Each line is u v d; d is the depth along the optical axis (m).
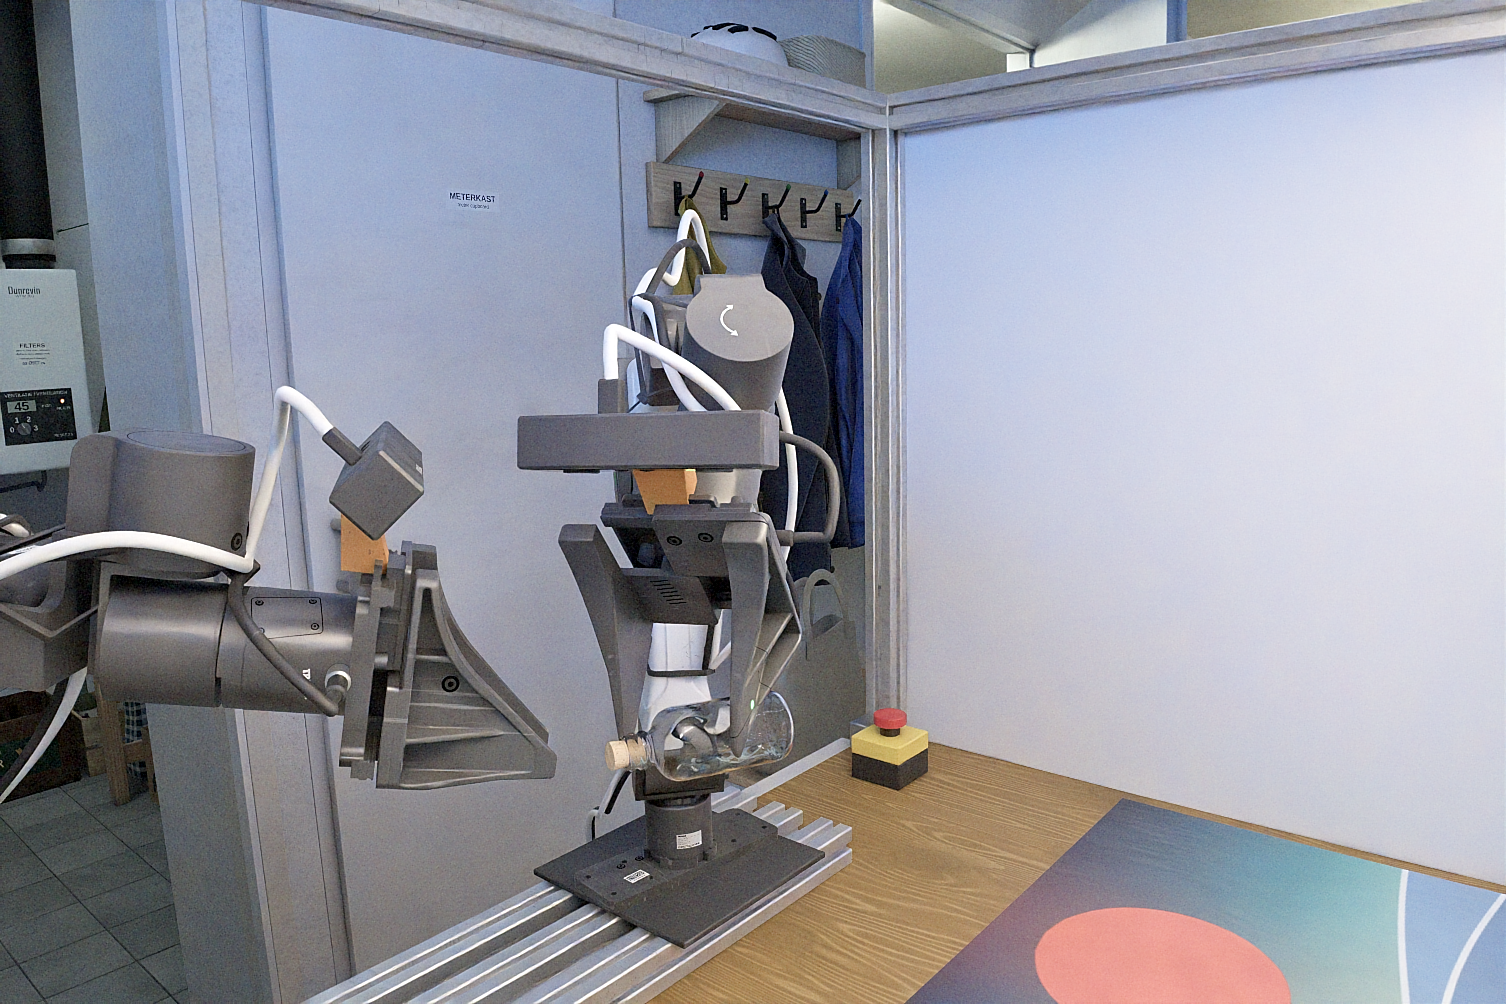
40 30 3.327
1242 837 1.078
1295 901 0.951
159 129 1.478
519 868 1.987
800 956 0.900
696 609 0.584
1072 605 1.212
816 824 1.060
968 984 0.851
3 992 2.191
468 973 0.818
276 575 1.595
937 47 3.902
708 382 0.528
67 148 3.429
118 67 1.625
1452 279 0.921
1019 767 1.278
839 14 2.559
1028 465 1.223
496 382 1.853
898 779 1.221
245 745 1.568
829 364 2.621
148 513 0.428
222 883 1.815
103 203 1.738
